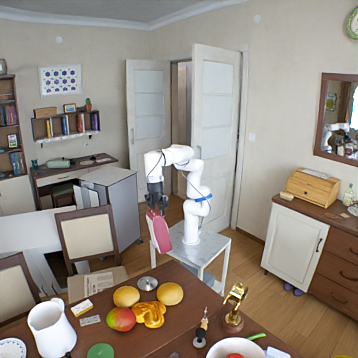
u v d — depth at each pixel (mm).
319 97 1826
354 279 1456
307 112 1955
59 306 805
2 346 766
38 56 2627
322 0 1557
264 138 2395
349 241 1457
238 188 2818
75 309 964
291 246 1874
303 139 2053
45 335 707
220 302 1060
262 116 2348
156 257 2522
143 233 2951
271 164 2400
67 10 2404
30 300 1099
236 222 2974
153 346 838
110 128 3616
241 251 2610
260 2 1964
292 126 2111
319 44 1681
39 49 2604
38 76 2716
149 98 3294
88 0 2182
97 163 3116
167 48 3245
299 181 1906
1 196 2558
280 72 2054
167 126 3574
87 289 1447
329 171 1915
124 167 3975
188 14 2727
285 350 793
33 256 1513
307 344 1473
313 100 1878
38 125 2917
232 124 2550
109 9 2534
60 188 3083
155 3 2428
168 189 3948
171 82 3429
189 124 5239
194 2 2398
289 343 1499
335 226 1532
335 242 1547
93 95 3285
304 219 1733
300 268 1834
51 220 1670
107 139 3639
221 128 2476
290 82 2004
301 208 1730
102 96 3376
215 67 2183
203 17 2576
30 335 827
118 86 3480
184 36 2916
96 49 3077
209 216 2750
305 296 1920
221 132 2493
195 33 2752
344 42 1526
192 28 2767
